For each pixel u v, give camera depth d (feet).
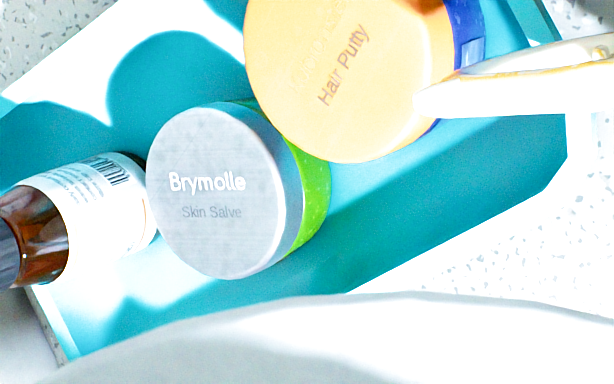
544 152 1.322
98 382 0.169
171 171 1.454
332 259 1.486
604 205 1.324
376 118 1.283
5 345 1.744
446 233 1.376
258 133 1.394
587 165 1.244
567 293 1.365
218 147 1.414
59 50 1.548
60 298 1.646
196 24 1.508
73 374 0.170
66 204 1.478
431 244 1.373
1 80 1.710
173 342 0.166
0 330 1.746
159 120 1.574
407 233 1.417
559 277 1.366
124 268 1.652
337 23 1.283
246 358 0.165
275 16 1.317
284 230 1.401
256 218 1.408
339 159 1.316
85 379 0.169
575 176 1.252
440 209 1.396
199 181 1.435
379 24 1.260
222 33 1.500
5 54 1.697
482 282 1.413
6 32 1.688
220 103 1.434
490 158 1.362
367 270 1.439
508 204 1.319
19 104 1.601
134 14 1.480
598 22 1.287
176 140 1.441
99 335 1.658
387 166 1.427
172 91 1.554
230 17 1.490
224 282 1.575
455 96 1.072
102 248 1.513
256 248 1.417
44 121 1.647
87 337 1.648
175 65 1.544
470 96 1.068
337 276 1.470
